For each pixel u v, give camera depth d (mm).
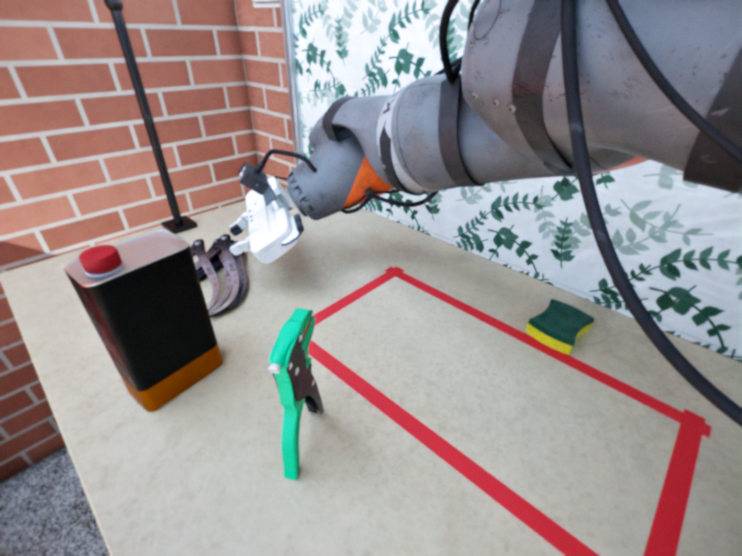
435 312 625
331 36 828
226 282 650
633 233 574
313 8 832
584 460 413
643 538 350
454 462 408
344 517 360
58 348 538
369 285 686
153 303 401
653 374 521
